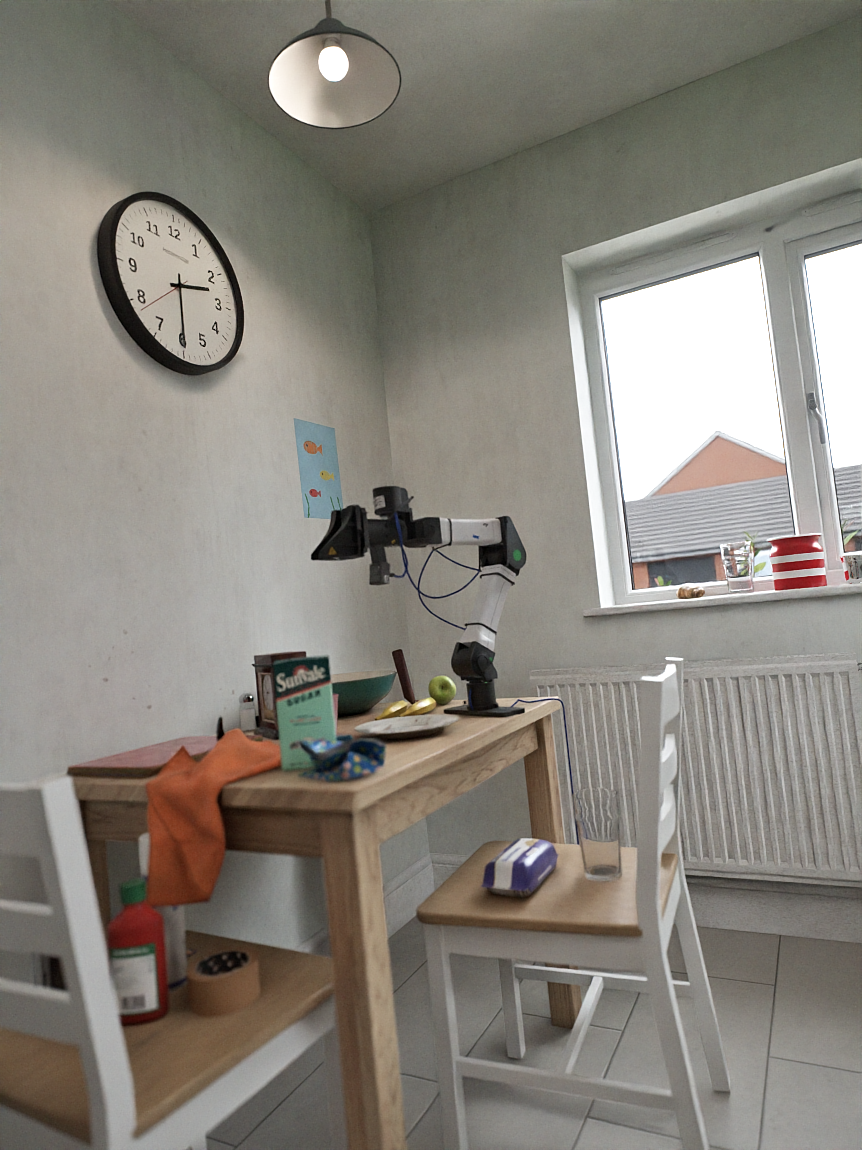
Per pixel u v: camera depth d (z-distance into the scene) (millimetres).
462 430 2528
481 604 1641
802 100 2049
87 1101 849
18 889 1296
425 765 1170
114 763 1307
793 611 2045
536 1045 1637
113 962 1013
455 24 1888
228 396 1929
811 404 2157
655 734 1156
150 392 1696
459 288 2540
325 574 2218
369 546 1434
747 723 2021
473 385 2510
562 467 2360
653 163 2237
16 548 1366
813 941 1984
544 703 1689
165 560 1677
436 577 2568
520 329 2433
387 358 2672
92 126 1637
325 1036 1105
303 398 2224
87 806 1303
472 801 2494
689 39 2017
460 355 2535
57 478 1458
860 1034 1563
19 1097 870
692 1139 1122
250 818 1129
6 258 1416
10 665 1330
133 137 1741
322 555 1387
